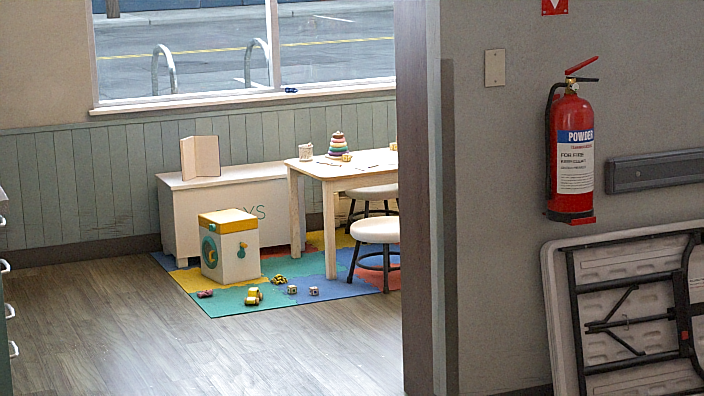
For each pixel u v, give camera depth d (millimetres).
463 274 3852
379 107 6633
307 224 6609
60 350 4853
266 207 6075
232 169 6219
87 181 6107
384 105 6642
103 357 4755
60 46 5935
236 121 6341
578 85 3728
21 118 5931
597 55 3882
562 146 3730
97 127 6074
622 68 3927
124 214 6212
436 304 3909
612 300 4014
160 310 5325
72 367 4656
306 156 6527
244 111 6343
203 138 6013
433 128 3779
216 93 6361
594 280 3992
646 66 3961
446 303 3847
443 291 3843
